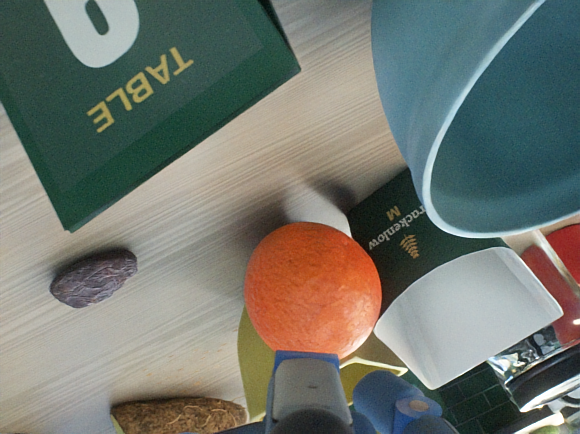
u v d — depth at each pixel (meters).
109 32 0.168
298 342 0.323
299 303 0.317
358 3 0.261
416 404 0.208
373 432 0.192
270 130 0.307
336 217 0.404
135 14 0.166
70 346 0.407
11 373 0.406
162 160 0.162
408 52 0.173
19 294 0.337
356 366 0.454
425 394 2.469
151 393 0.530
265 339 0.340
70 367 0.432
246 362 0.412
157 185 0.307
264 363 0.403
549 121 0.274
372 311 0.334
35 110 0.174
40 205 0.287
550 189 0.261
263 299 0.328
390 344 0.376
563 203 0.259
